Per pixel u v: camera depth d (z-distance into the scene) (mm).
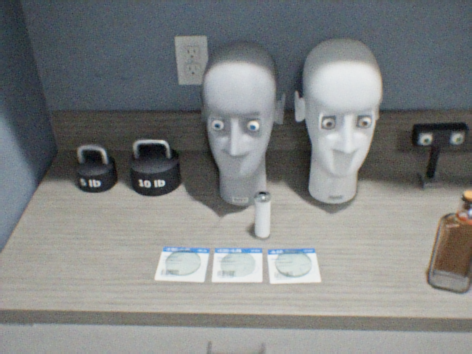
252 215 1153
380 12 1168
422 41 1198
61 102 1326
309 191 1208
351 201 1181
